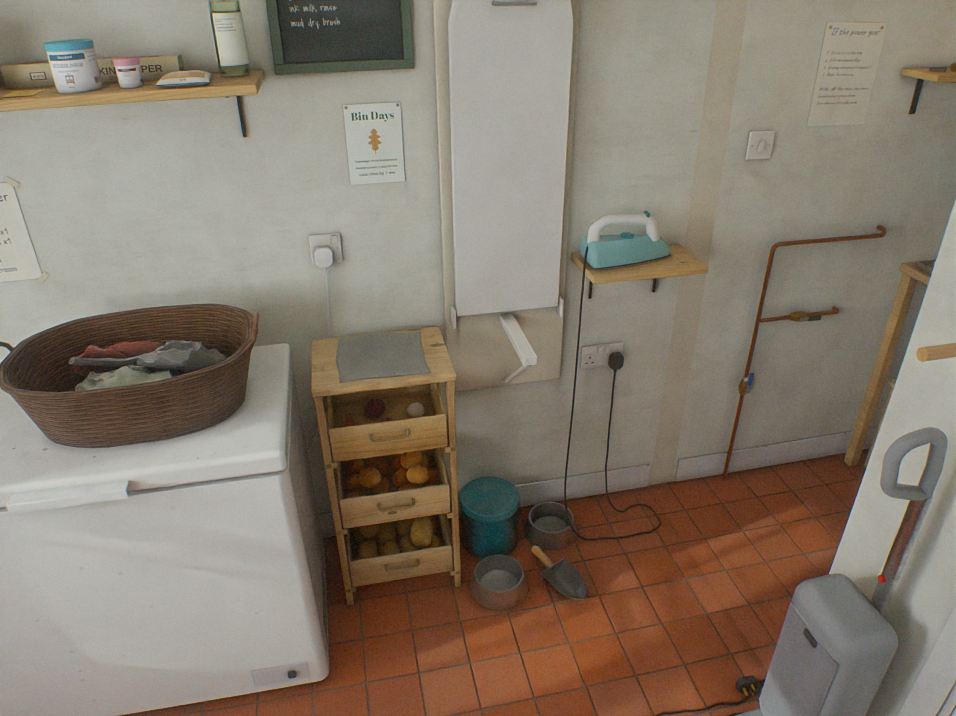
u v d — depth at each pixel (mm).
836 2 1905
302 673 1859
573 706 1871
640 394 2443
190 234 1831
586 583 2254
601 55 1840
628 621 2118
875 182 2228
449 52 1705
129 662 1705
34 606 1556
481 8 1658
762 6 1866
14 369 1510
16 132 1617
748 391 2467
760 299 2321
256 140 1753
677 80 1918
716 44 1892
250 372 1789
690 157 2042
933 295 1241
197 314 1753
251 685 1843
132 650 1688
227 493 1520
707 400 2529
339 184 1855
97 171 1702
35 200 1701
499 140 1833
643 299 2251
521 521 2508
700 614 2139
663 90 1924
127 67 1429
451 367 1869
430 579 2272
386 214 1925
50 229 1743
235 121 1720
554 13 1701
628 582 2255
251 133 1742
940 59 2061
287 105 1729
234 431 1563
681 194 2095
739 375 2504
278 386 1729
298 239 1904
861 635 1293
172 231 1816
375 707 1872
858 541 1514
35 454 1486
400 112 1796
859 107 2080
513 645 2046
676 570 2297
